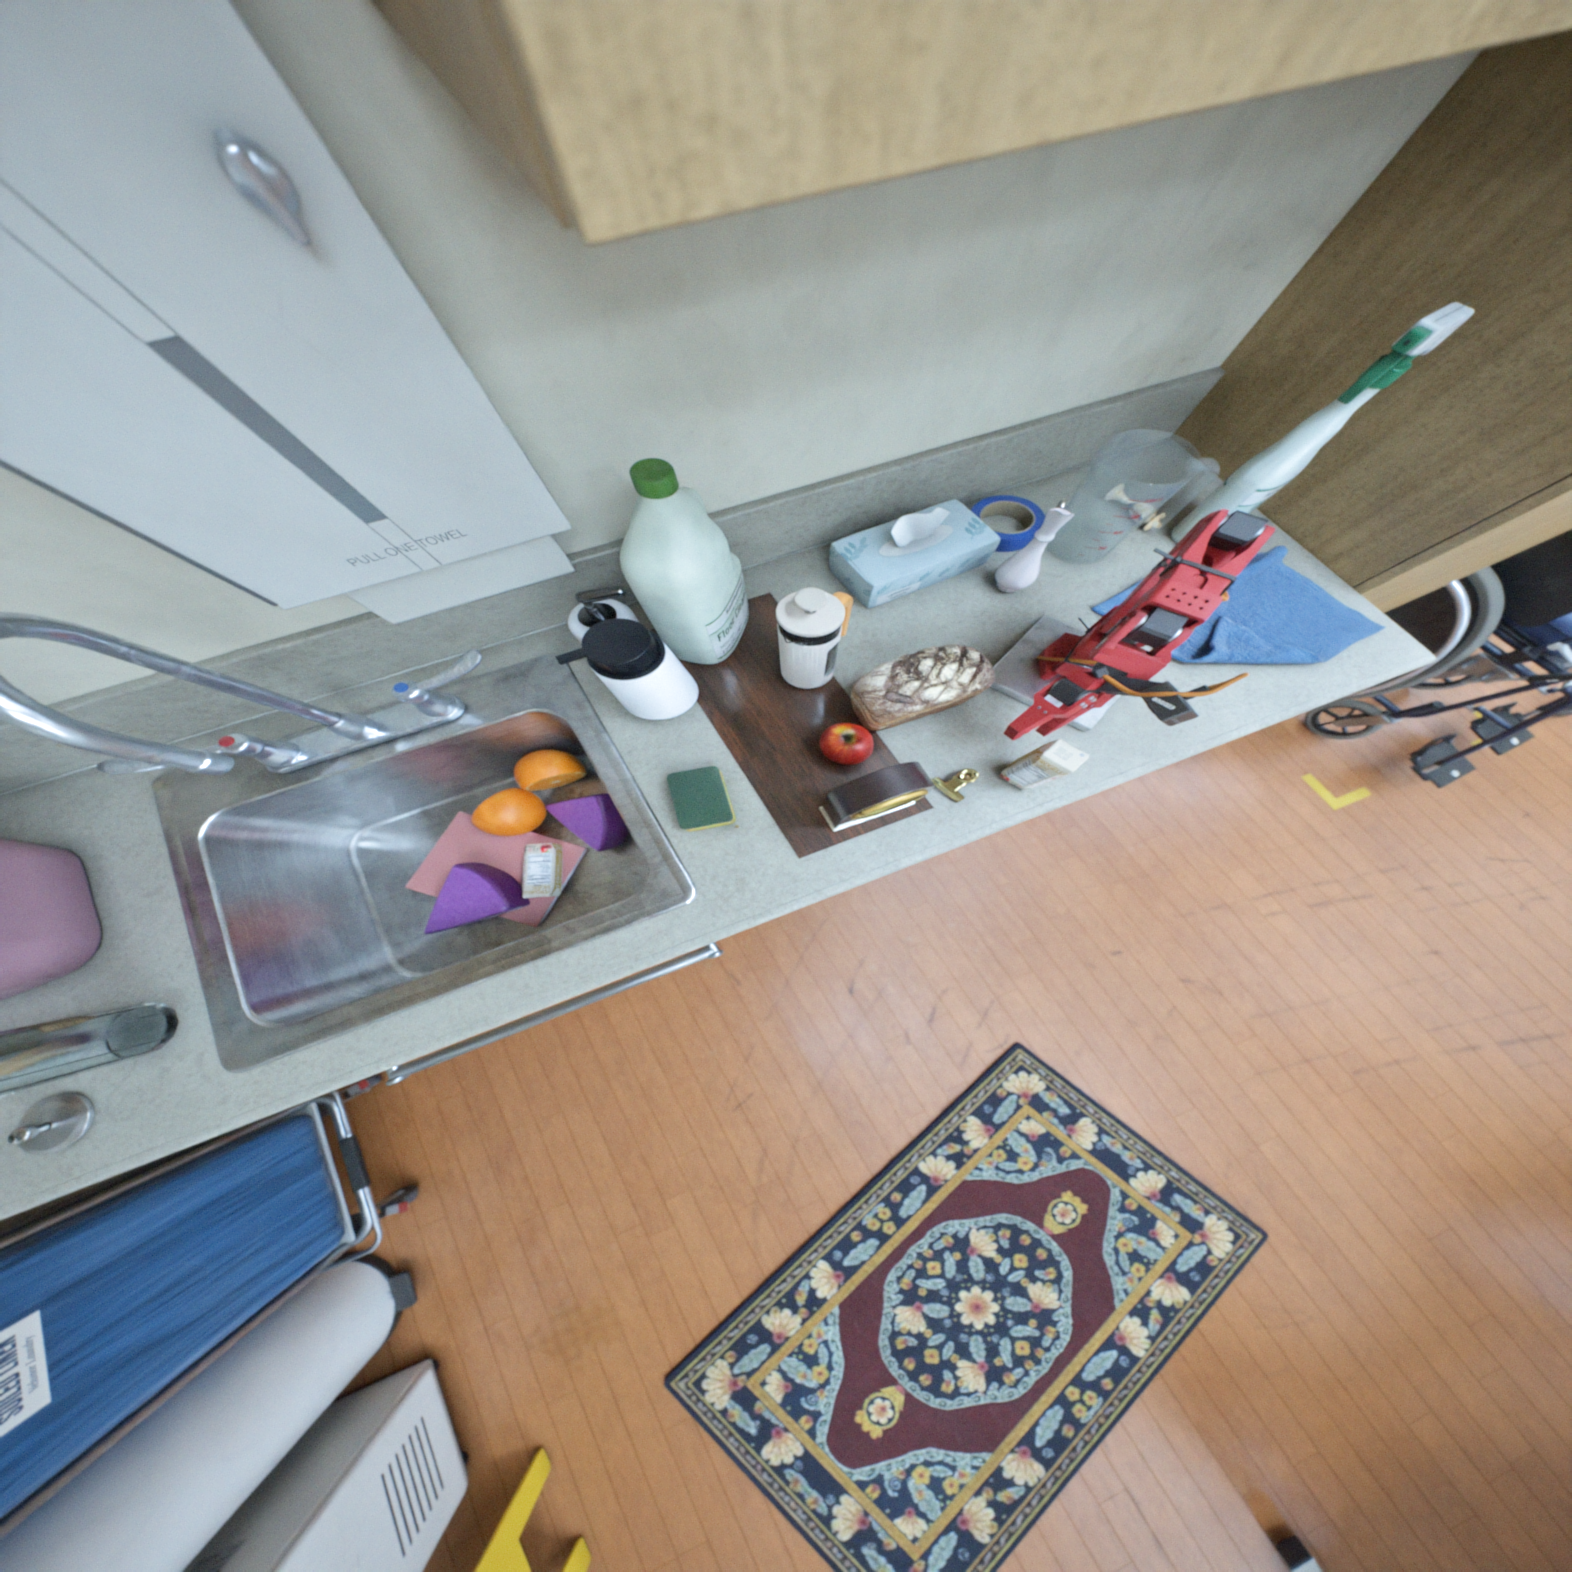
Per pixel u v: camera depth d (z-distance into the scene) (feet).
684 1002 4.290
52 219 0.647
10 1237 2.288
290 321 0.814
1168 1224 3.766
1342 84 1.260
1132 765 1.877
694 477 1.681
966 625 2.074
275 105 0.627
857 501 2.027
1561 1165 3.912
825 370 1.487
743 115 0.416
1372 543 2.005
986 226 1.274
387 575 1.333
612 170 0.419
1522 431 1.564
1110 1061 4.144
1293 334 1.874
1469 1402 3.474
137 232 0.680
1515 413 1.557
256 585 1.226
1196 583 1.257
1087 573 2.157
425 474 1.121
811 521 2.041
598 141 0.401
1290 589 2.115
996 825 1.804
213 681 1.370
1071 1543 3.259
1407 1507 3.310
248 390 0.876
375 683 1.991
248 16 0.688
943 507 2.061
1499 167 1.366
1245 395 2.090
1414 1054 4.158
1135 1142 3.933
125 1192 2.817
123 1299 2.421
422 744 1.902
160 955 1.666
